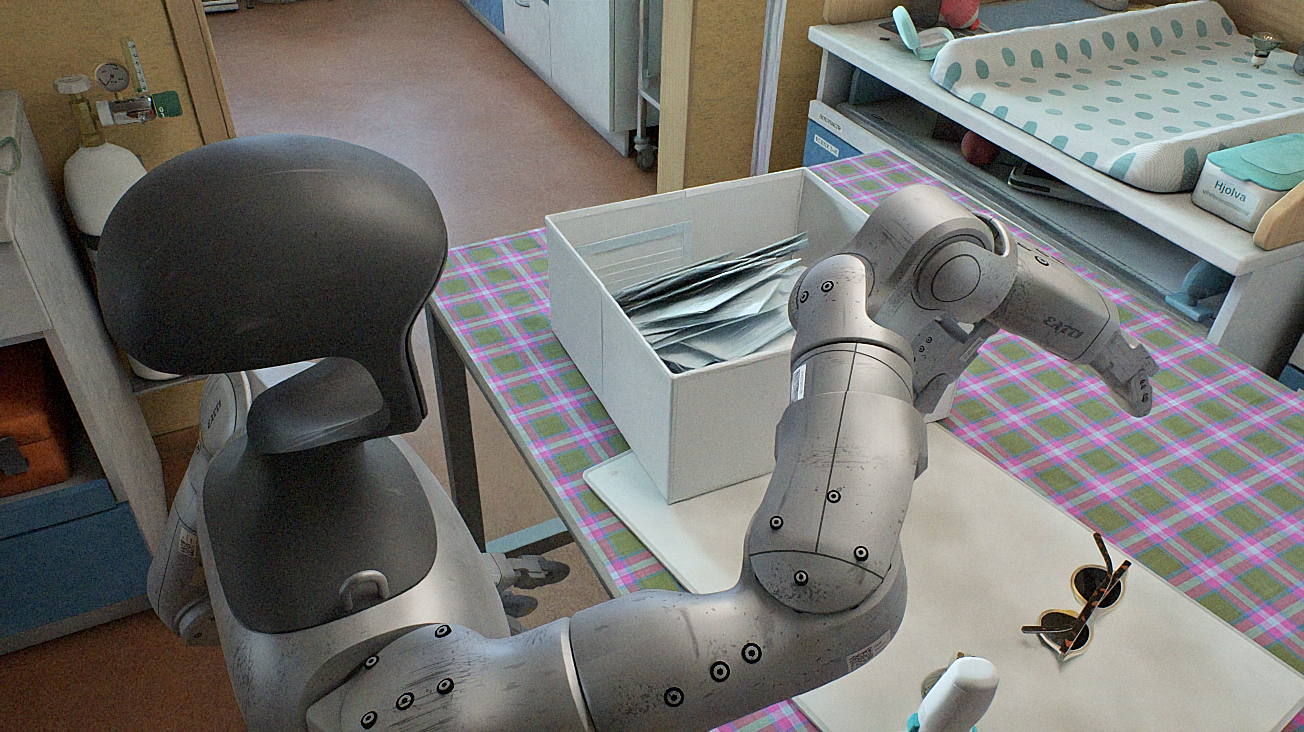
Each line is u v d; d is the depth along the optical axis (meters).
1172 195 1.311
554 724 0.383
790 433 0.432
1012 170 1.670
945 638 0.819
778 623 0.391
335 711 0.416
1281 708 0.773
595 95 3.399
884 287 0.459
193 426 2.157
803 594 0.389
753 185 1.181
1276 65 1.669
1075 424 1.057
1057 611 0.840
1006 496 0.959
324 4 4.777
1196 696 0.780
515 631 0.923
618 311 0.931
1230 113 1.487
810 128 1.976
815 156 1.985
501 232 2.995
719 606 0.398
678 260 1.193
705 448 0.911
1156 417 1.070
